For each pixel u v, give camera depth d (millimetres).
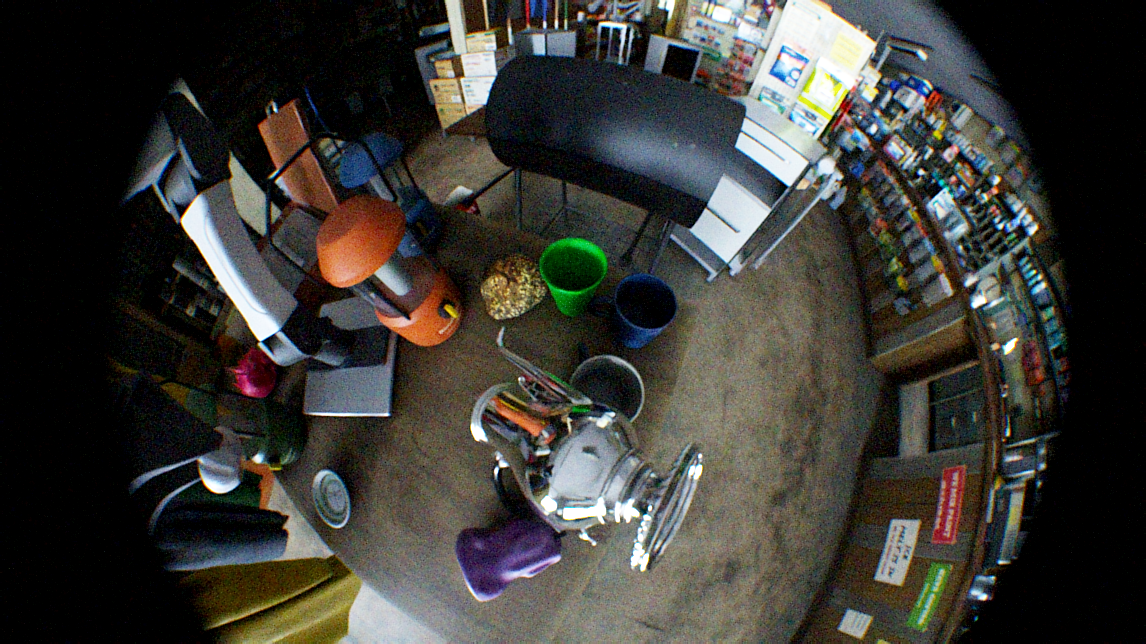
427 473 291
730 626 681
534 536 227
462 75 1304
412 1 1501
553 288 299
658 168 505
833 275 1539
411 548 246
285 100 827
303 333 211
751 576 797
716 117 401
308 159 235
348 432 295
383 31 1646
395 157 260
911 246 914
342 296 380
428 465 296
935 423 994
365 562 220
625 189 606
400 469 288
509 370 354
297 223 401
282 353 194
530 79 455
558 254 327
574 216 1500
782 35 514
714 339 1250
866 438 1061
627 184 583
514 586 243
